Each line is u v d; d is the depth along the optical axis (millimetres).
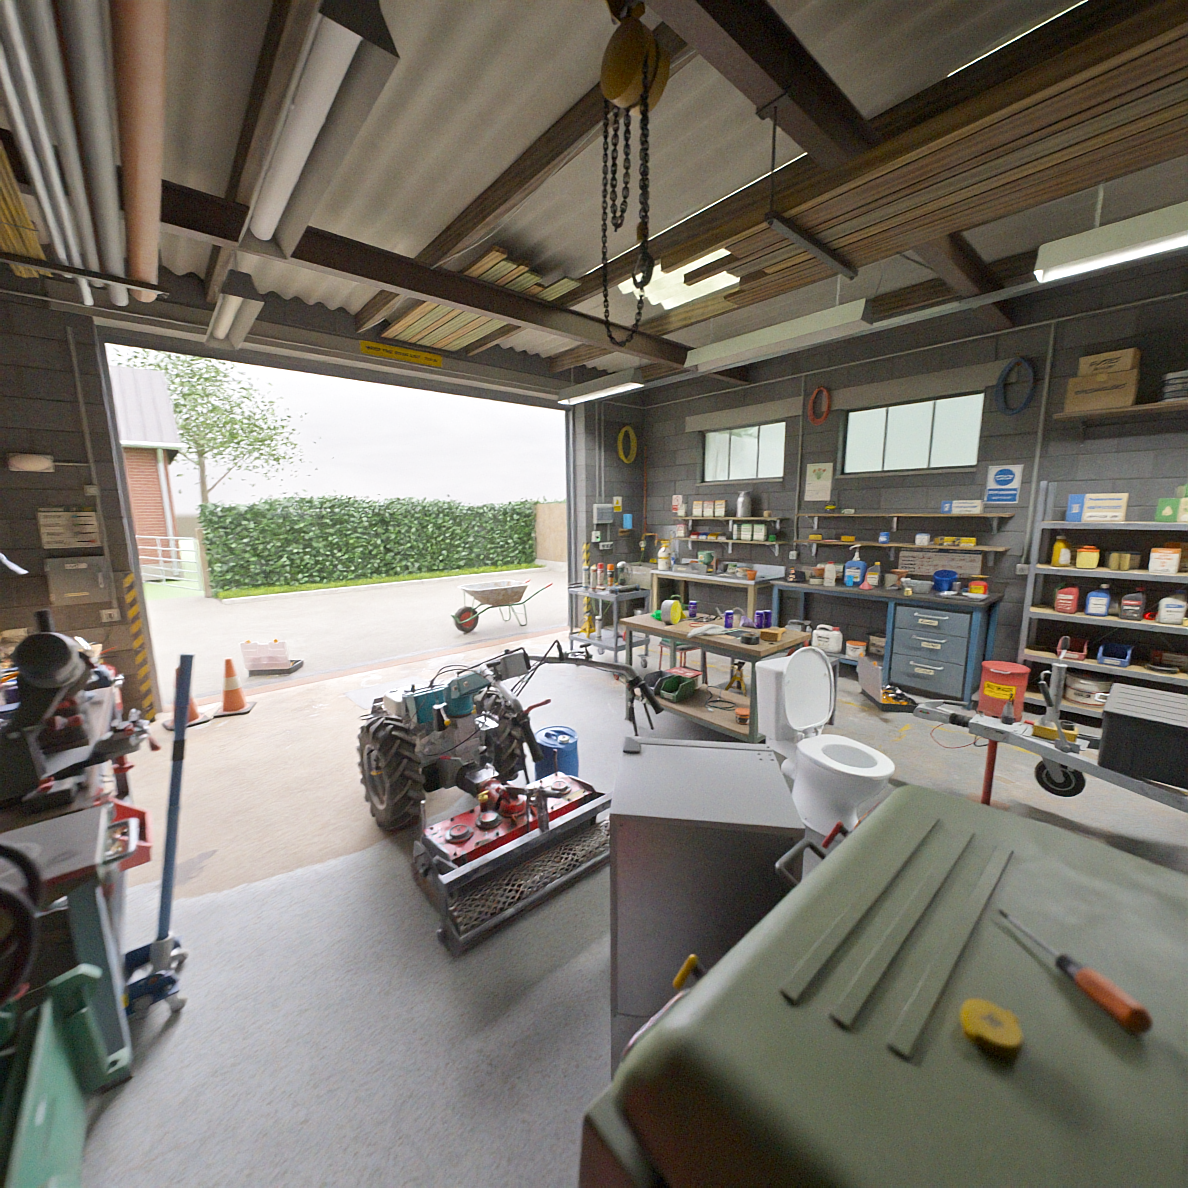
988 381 4276
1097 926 695
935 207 1858
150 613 8490
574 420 6651
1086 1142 460
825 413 5266
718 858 1282
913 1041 543
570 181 2795
